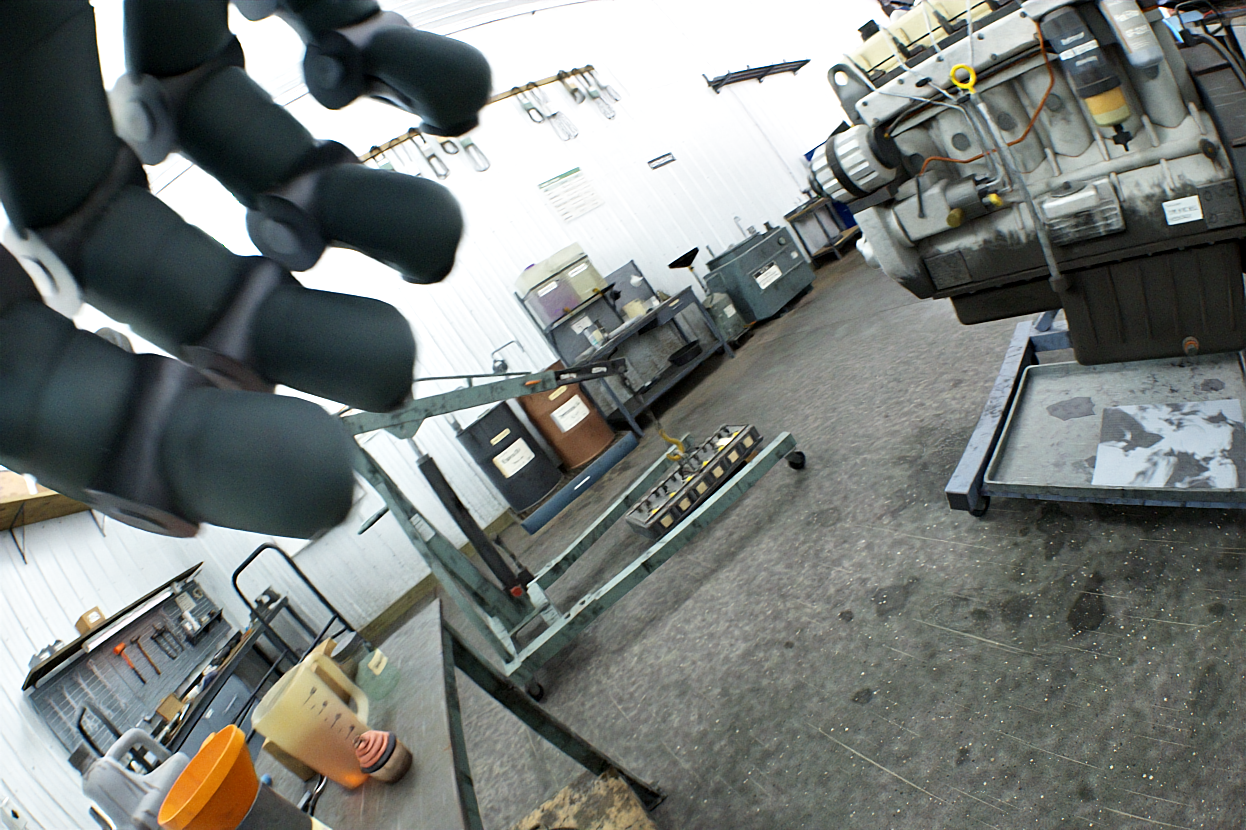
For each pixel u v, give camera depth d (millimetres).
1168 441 619
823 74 6864
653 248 5123
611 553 2555
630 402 4662
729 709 1165
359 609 3699
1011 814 430
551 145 4638
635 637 1748
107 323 2539
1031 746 521
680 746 1131
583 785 910
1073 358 1295
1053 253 639
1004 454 1104
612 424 4751
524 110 4506
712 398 3943
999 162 677
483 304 4324
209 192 3045
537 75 4569
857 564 1362
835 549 1495
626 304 4895
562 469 4338
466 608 1705
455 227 60
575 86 4605
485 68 51
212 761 232
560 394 3891
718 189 5565
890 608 1122
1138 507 695
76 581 1363
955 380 1814
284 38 2576
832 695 1000
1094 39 266
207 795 157
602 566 2478
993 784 515
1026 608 796
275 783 459
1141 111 327
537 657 1694
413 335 58
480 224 4313
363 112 3740
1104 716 433
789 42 6575
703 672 1366
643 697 1409
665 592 1914
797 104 6428
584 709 1505
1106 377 951
